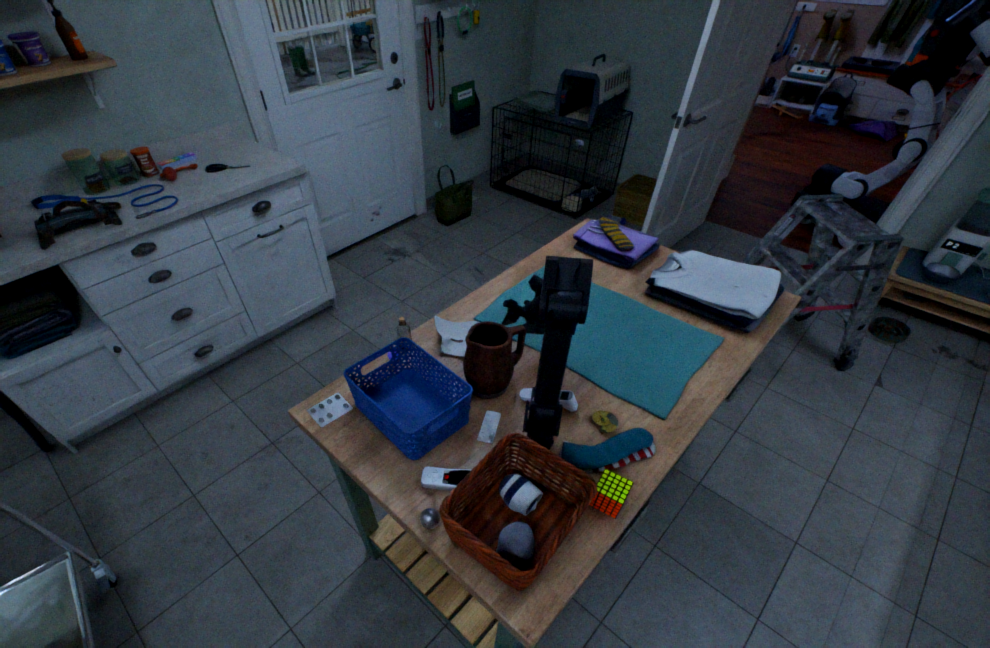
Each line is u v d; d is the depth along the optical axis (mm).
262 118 2528
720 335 1319
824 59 5084
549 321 826
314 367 2574
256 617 1684
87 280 1860
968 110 2337
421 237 3515
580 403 1159
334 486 2050
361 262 3297
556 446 1071
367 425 1128
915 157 2911
